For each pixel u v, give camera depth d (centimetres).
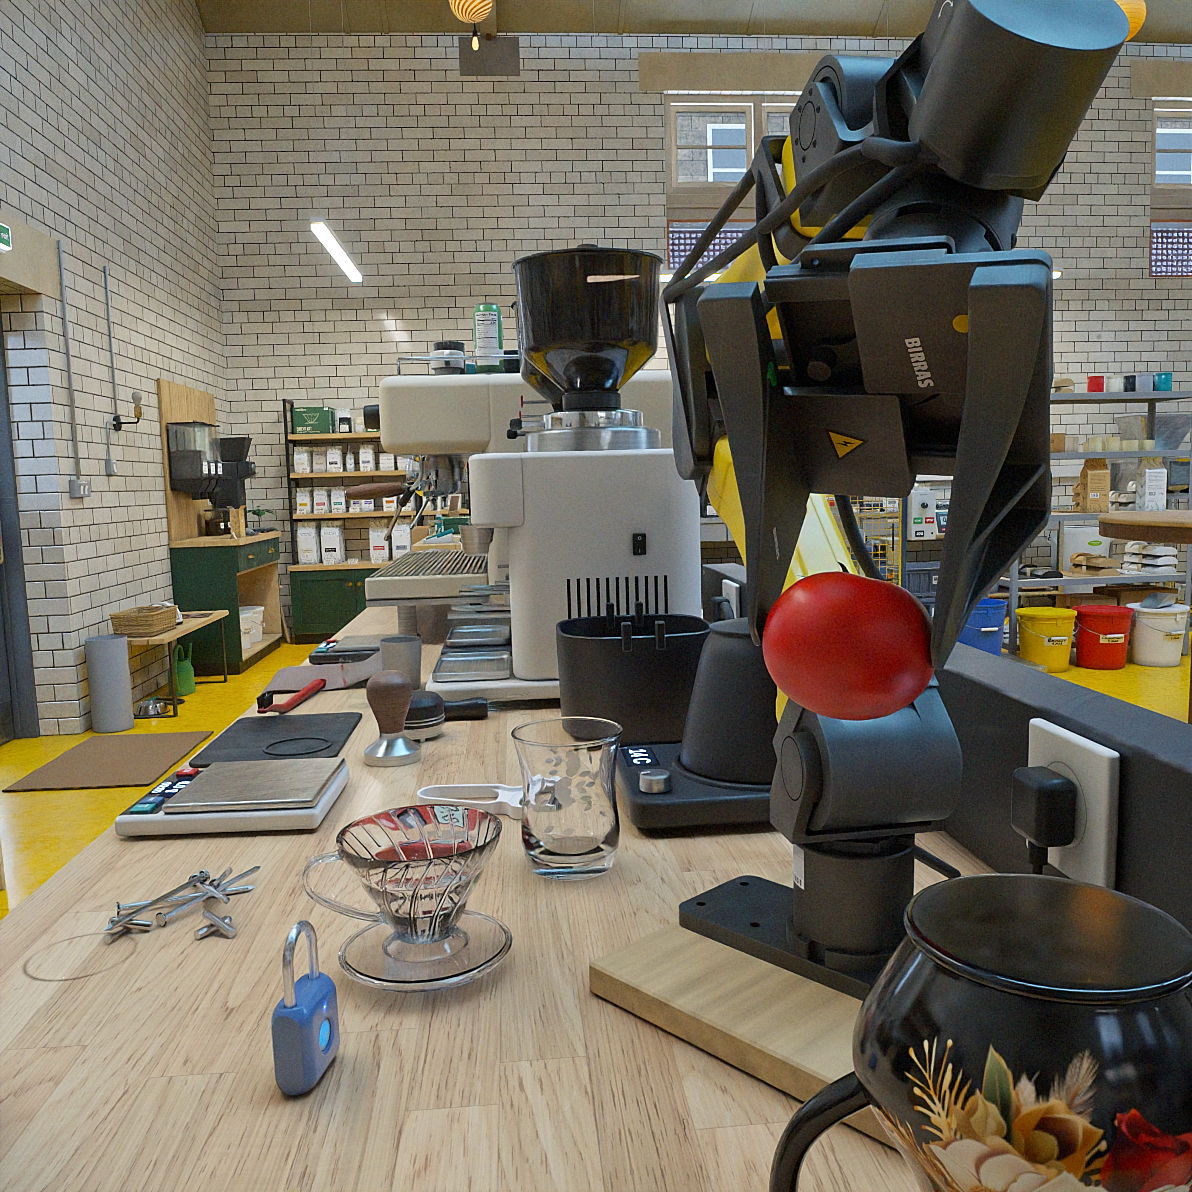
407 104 778.7
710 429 63.4
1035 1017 24.4
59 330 495.3
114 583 553.6
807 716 48.9
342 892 68.3
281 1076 45.0
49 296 485.3
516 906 65.2
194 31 733.0
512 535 121.4
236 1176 39.8
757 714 79.2
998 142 33.8
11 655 490.9
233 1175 39.9
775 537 35.8
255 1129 42.8
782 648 32.9
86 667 513.0
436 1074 46.6
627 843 76.1
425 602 174.9
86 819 368.7
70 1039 50.3
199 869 73.1
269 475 801.7
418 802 85.5
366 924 63.1
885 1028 27.3
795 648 32.4
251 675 652.8
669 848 74.8
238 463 731.5
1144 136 830.9
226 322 785.6
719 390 34.7
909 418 37.6
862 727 47.3
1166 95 828.2
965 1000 25.5
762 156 49.1
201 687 616.8
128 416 583.0
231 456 734.0
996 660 76.7
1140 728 55.3
